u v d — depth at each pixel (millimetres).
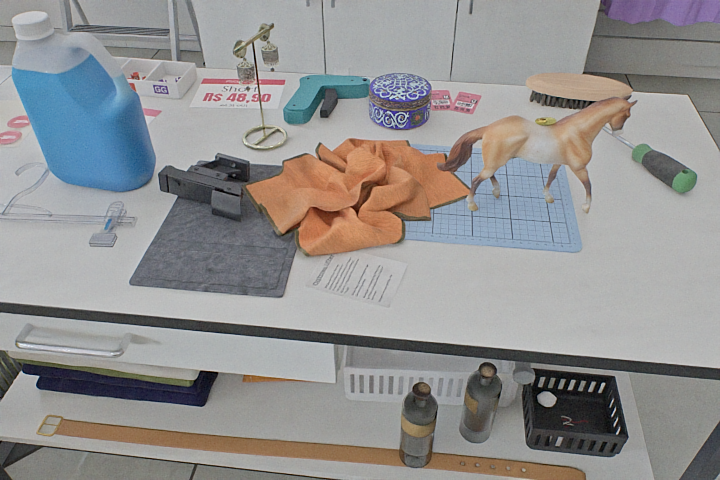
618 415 1016
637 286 706
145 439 1043
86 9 2617
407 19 2051
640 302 687
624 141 916
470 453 1028
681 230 782
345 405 1098
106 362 1028
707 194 839
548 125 734
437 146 924
